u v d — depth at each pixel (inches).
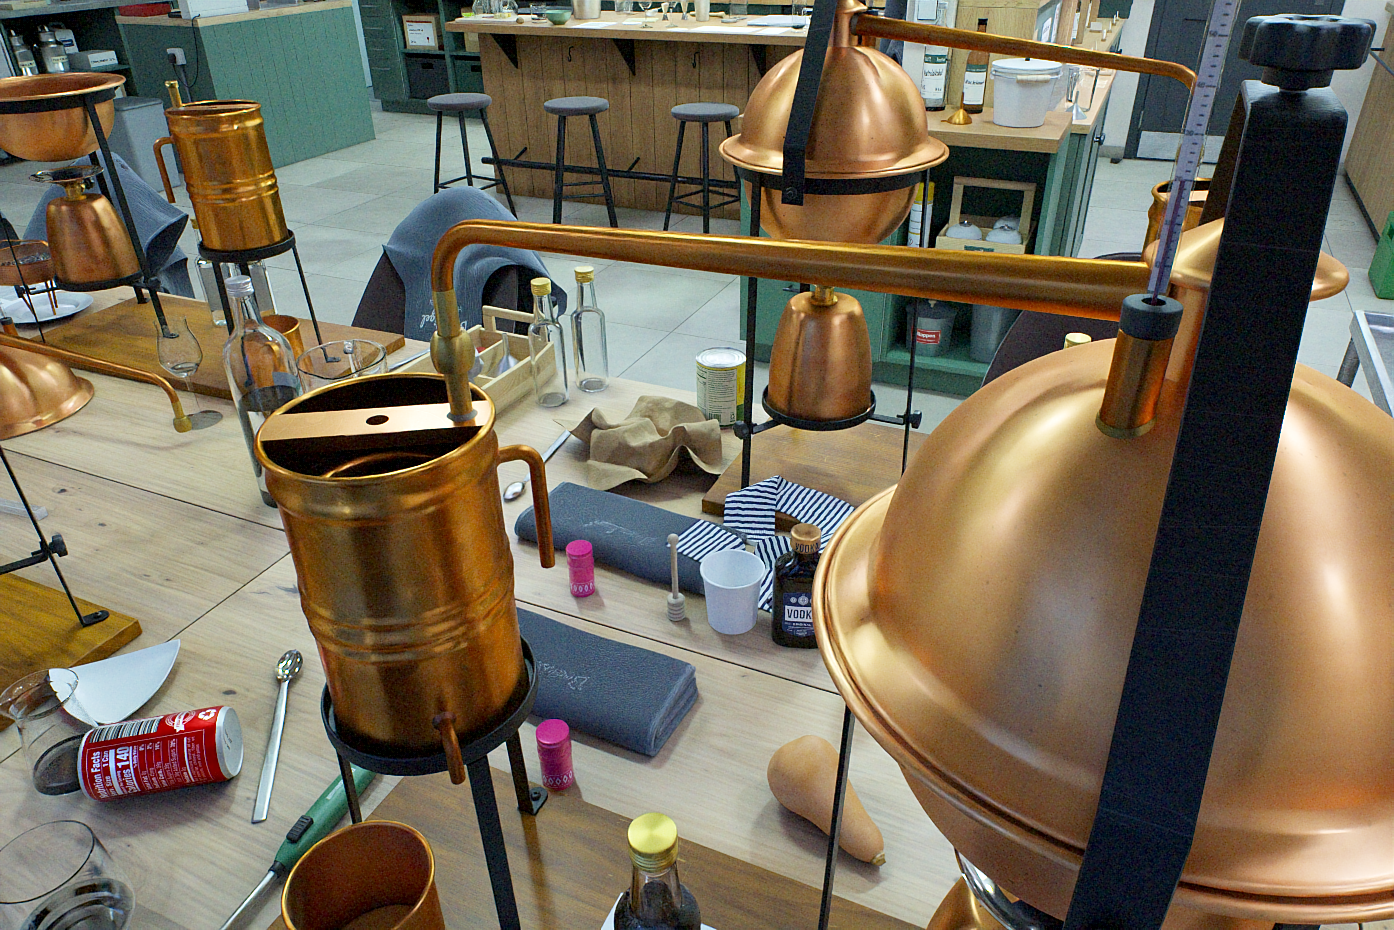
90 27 271.54
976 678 12.39
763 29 174.25
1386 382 51.40
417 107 300.80
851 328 45.95
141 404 61.32
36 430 58.48
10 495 52.01
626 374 133.53
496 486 22.68
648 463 51.64
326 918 27.86
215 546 47.56
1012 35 116.76
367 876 28.42
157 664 39.71
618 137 198.93
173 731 33.40
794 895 29.55
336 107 255.26
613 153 201.13
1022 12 115.18
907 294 14.46
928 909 29.94
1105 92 136.13
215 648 41.01
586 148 203.20
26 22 268.67
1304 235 10.11
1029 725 11.94
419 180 229.10
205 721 33.73
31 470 54.30
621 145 199.50
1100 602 11.30
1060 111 124.76
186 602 43.76
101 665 39.40
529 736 36.41
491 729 24.41
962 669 12.56
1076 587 11.47
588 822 32.01
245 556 46.79
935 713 12.86
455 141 266.00
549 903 29.45
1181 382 12.34
